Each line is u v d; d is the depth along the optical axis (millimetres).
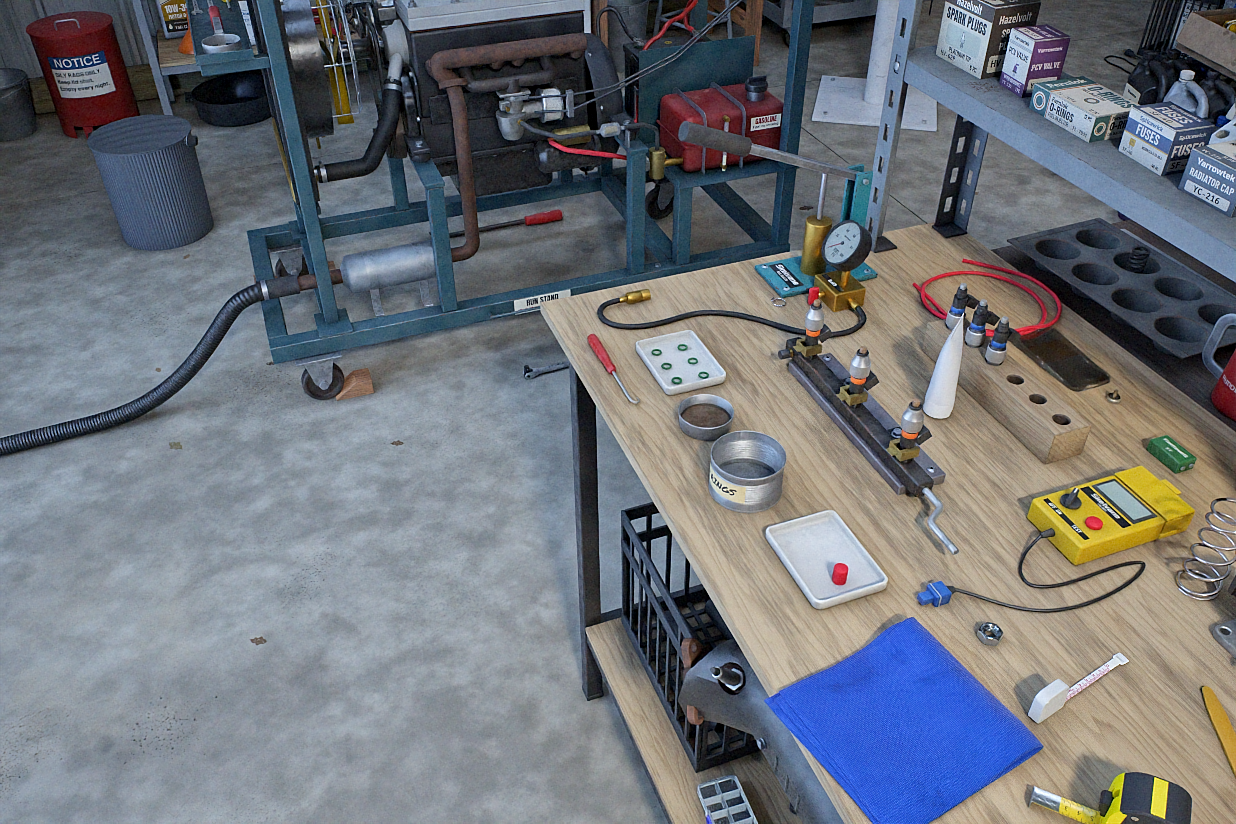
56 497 2467
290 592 2225
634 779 1866
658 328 1436
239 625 2154
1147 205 1085
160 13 4091
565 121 2767
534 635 2127
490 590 2225
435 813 1816
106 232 3508
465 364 2885
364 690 2023
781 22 4776
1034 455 1218
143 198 3286
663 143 2905
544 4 2567
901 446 1151
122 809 1827
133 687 2033
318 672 2058
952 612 1030
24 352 2948
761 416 1280
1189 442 1234
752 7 4565
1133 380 1333
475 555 2307
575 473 1658
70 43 3897
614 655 1812
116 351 2948
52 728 1960
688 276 1546
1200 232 1031
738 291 1511
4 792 1855
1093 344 1397
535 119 2733
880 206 1552
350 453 2587
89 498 2464
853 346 1398
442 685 2031
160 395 2662
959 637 1005
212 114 4173
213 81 4362
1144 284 1495
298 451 2595
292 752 1915
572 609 2182
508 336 2994
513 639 2120
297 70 2373
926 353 1379
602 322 1449
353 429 2662
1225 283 1557
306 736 1942
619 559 2294
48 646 2114
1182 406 1289
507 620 2159
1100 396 1307
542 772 1878
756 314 1462
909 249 1605
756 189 3728
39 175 3864
